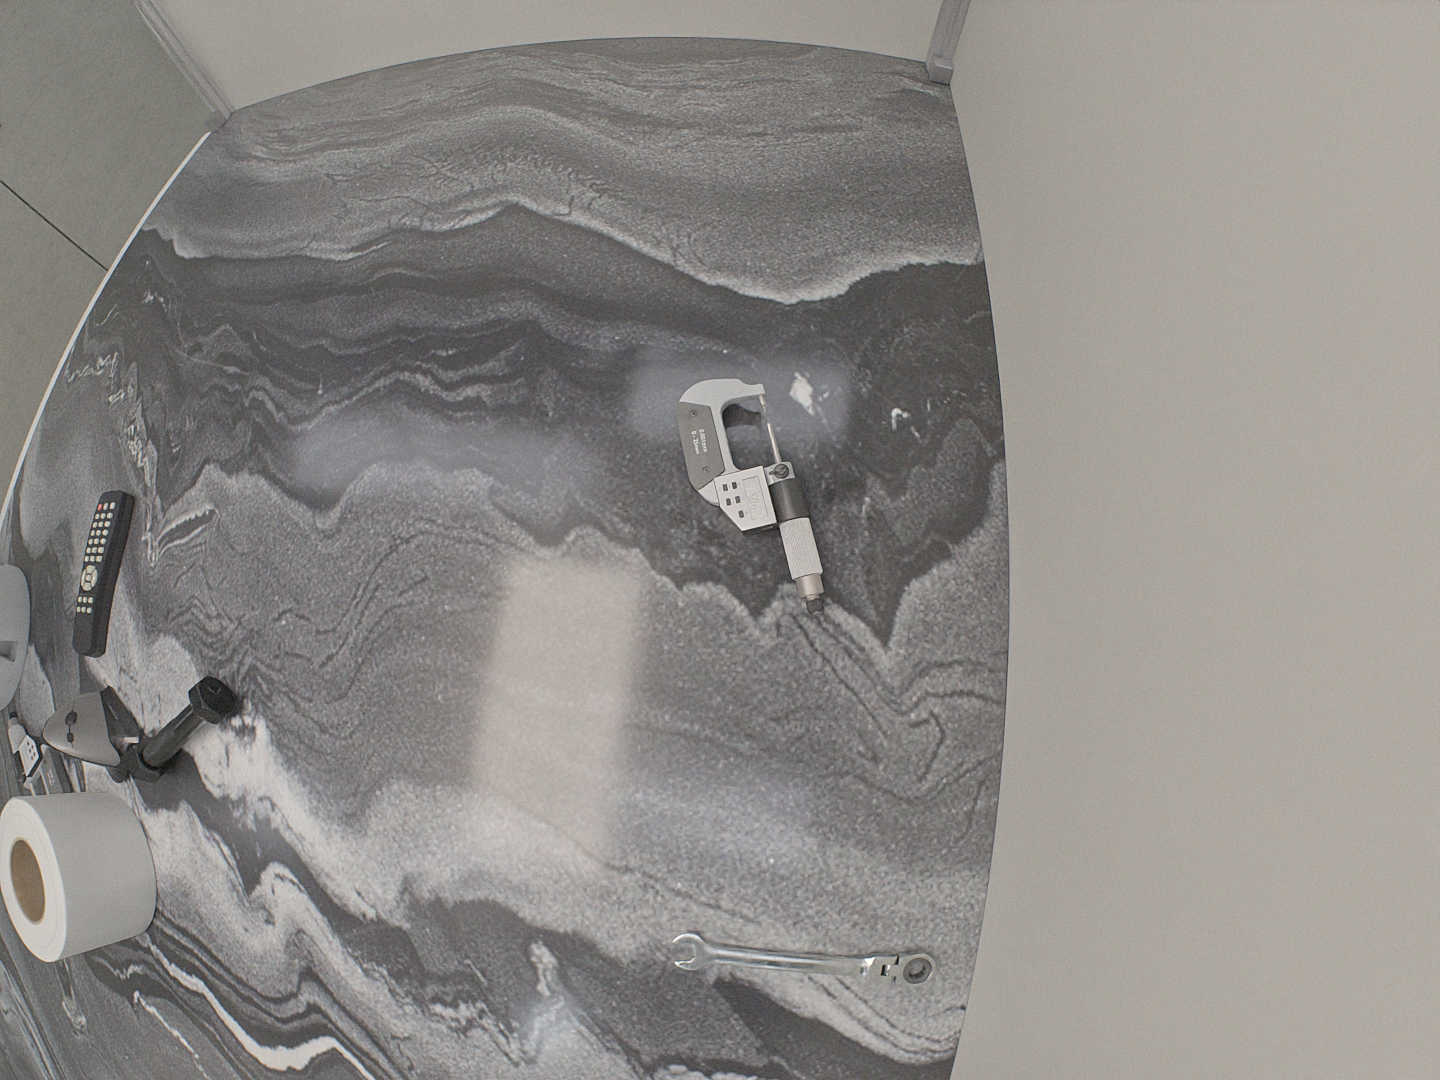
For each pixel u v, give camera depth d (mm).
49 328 724
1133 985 171
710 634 382
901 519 405
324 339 456
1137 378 250
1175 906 166
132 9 584
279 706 362
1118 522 263
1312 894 106
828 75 566
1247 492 171
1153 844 191
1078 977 209
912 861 339
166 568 392
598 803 351
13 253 569
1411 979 60
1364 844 93
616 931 326
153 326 478
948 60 550
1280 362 152
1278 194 139
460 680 372
